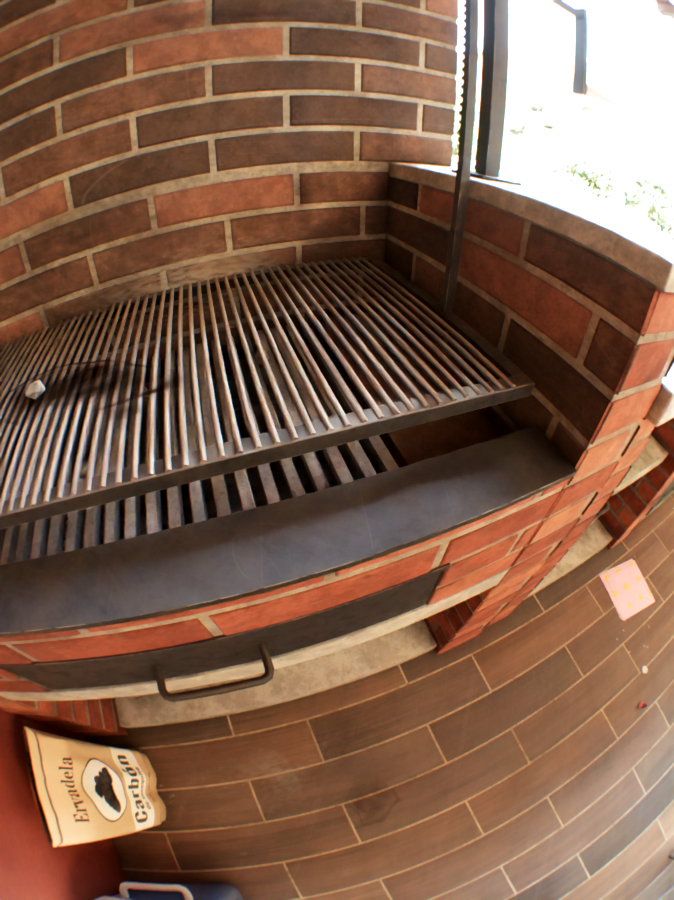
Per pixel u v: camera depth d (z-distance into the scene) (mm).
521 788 618
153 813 506
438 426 531
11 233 397
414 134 546
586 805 521
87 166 396
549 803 561
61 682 350
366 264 659
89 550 308
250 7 294
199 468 308
